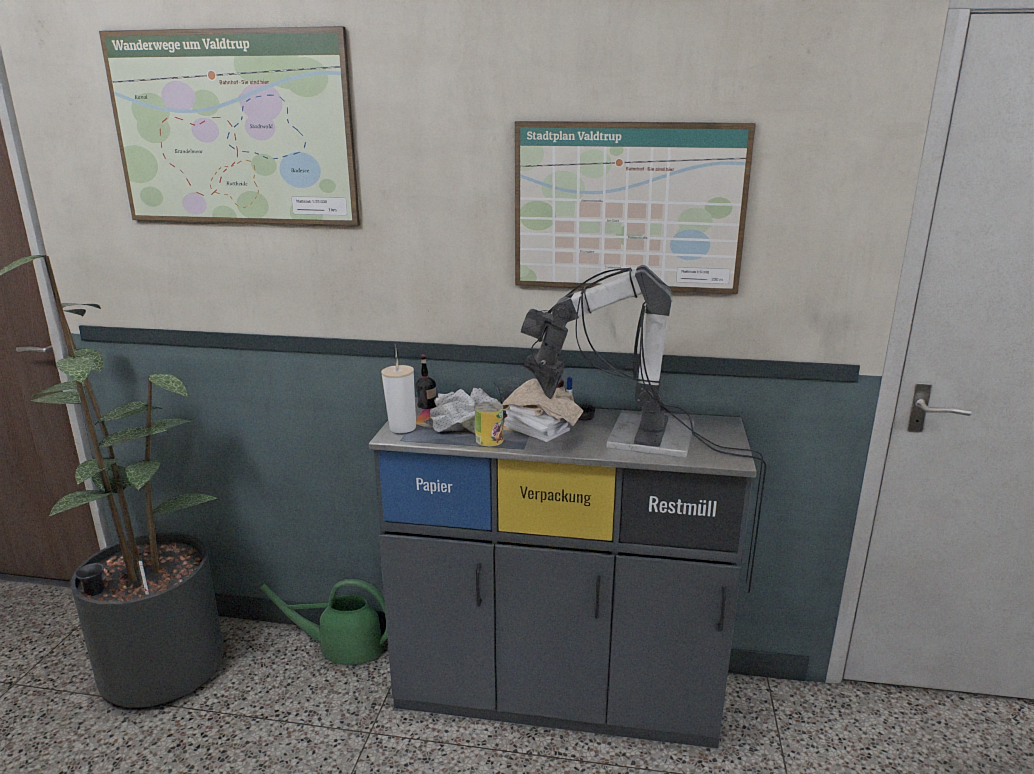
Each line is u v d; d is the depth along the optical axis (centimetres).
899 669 244.8
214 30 204.2
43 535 294.1
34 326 260.4
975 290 199.8
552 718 229.4
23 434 277.9
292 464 252.2
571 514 203.0
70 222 233.6
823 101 188.3
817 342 209.9
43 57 216.3
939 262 198.8
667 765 217.7
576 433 209.1
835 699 242.0
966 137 187.4
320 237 222.3
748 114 192.1
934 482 220.5
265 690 245.2
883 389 211.6
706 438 206.2
